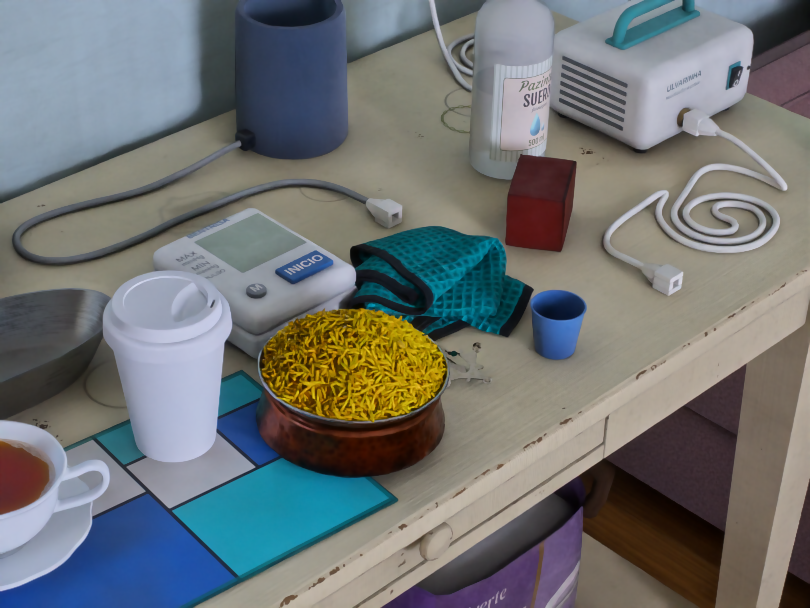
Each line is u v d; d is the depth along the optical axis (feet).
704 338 4.512
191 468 3.991
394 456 3.926
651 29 5.343
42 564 3.641
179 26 5.290
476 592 5.740
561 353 4.379
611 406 4.304
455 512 3.985
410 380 3.923
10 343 4.366
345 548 3.788
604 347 4.445
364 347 3.925
